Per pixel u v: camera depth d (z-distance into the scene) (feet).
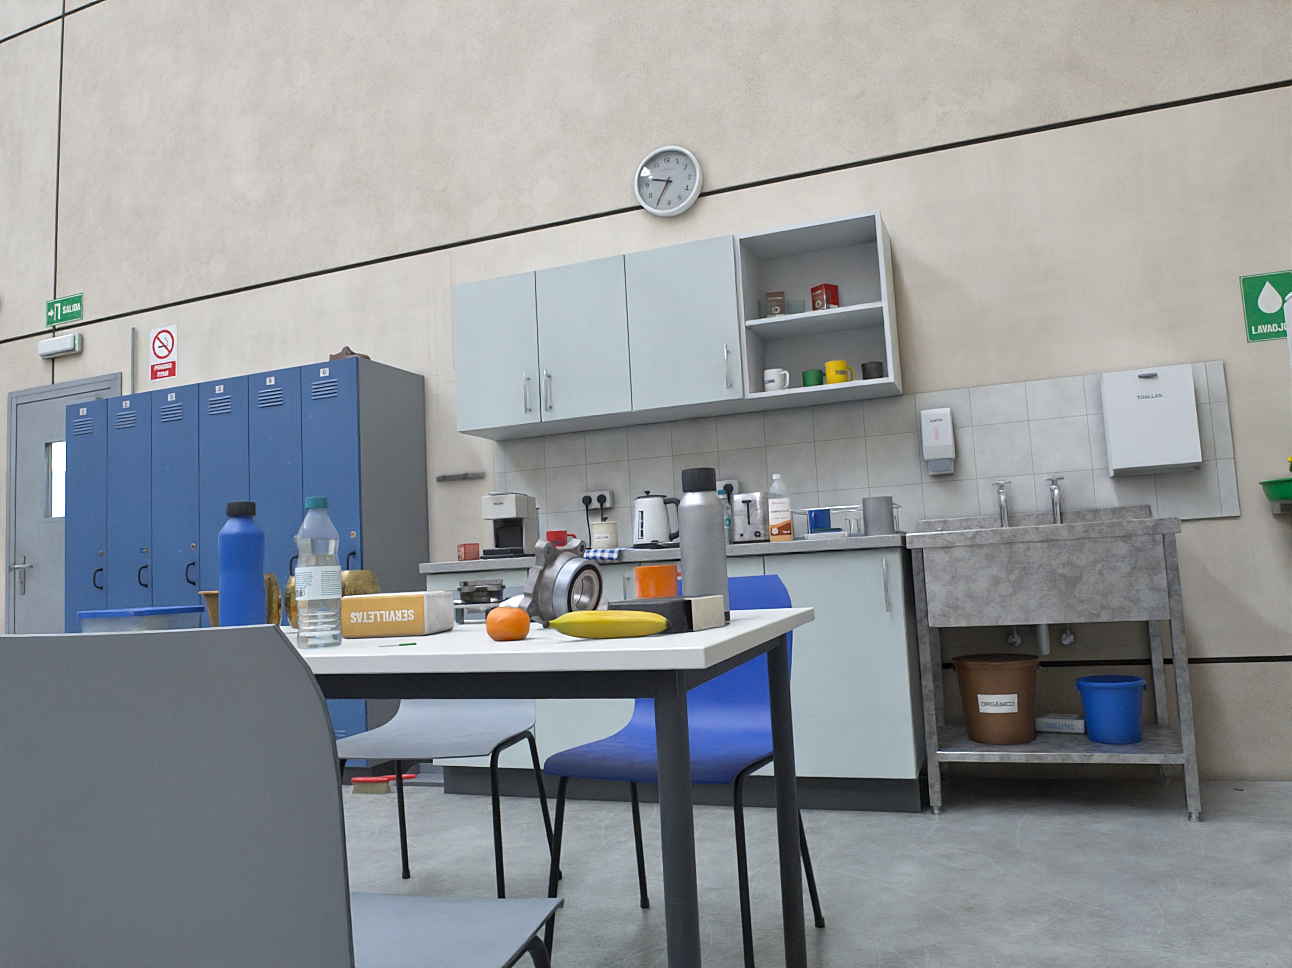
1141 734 9.471
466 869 8.615
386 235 14.807
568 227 13.620
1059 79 11.288
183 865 2.385
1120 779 10.523
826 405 12.029
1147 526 8.983
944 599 9.642
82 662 2.403
